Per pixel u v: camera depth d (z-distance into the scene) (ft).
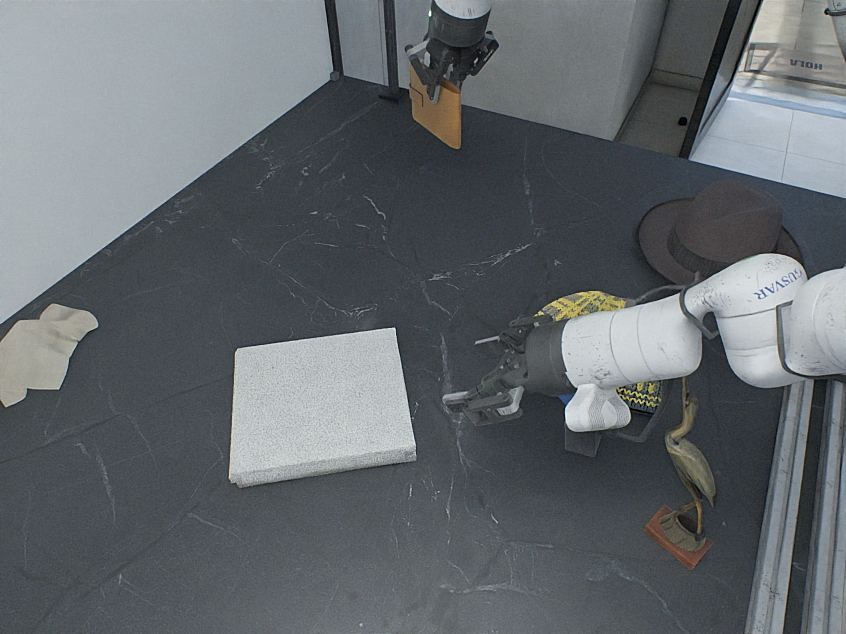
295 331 3.382
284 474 2.696
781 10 13.364
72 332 3.335
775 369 1.462
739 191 3.666
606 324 1.830
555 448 2.866
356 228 3.992
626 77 8.550
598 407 1.871
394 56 4.926
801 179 9.048
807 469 2.781
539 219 4.038
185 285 3.640
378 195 4.236
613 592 2.422
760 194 3.659
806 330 1.316
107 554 2.544
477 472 2.785
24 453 2.874
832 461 2.696
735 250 3.472
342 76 5.456
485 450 2.863
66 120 3.387
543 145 4.652
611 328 1.809
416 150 4.621
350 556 2.529
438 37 2.555
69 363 3.242
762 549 2.493
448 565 2.501
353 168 4.464
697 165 4.450
